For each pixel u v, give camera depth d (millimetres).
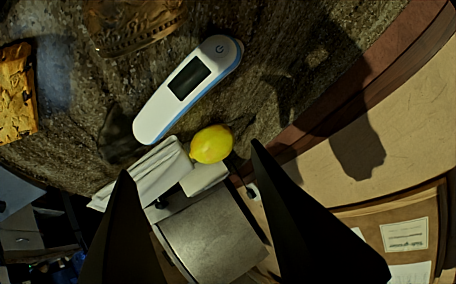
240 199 936
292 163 460
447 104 73
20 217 379
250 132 526
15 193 137
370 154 245
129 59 112
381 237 234
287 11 148
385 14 98
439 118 95
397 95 159
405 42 104
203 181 554
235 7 119
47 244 814
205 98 247
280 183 57
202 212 786
